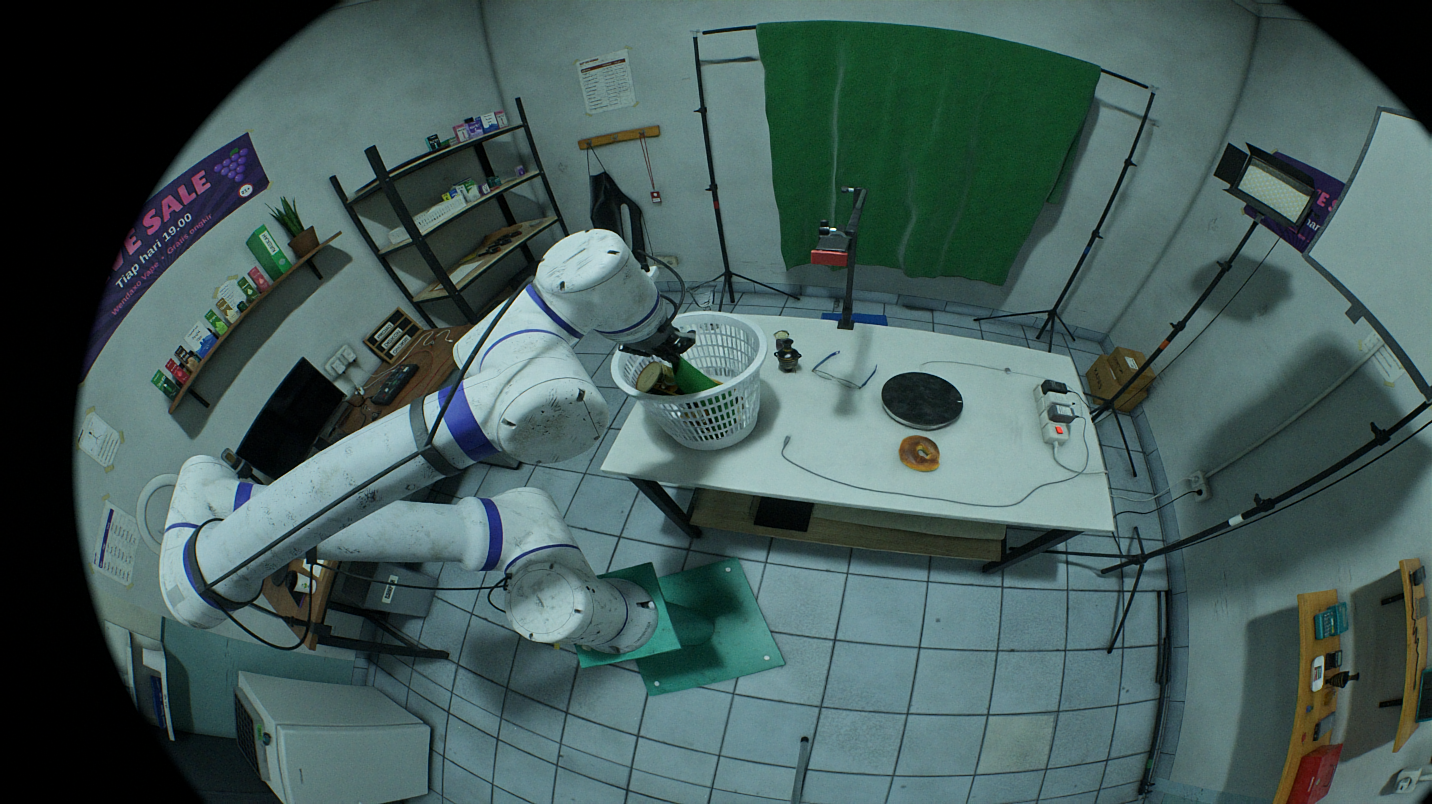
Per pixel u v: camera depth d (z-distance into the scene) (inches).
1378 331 6.68
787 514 55.94
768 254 85.34
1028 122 36.54
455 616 50.71
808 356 43.22
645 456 35.96
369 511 9.01
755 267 89.61
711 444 35.08
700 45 33.31
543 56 28.74
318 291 28.13
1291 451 32.87
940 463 35.68
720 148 58.09
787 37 27.67
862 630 53.42
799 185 57.60
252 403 21.74
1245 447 42.71
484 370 11.41
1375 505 17.05
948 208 56.74
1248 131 19.28
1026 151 42.18
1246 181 18.57
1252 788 14.83
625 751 41.46
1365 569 16.62
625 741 42.43
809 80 36.03
